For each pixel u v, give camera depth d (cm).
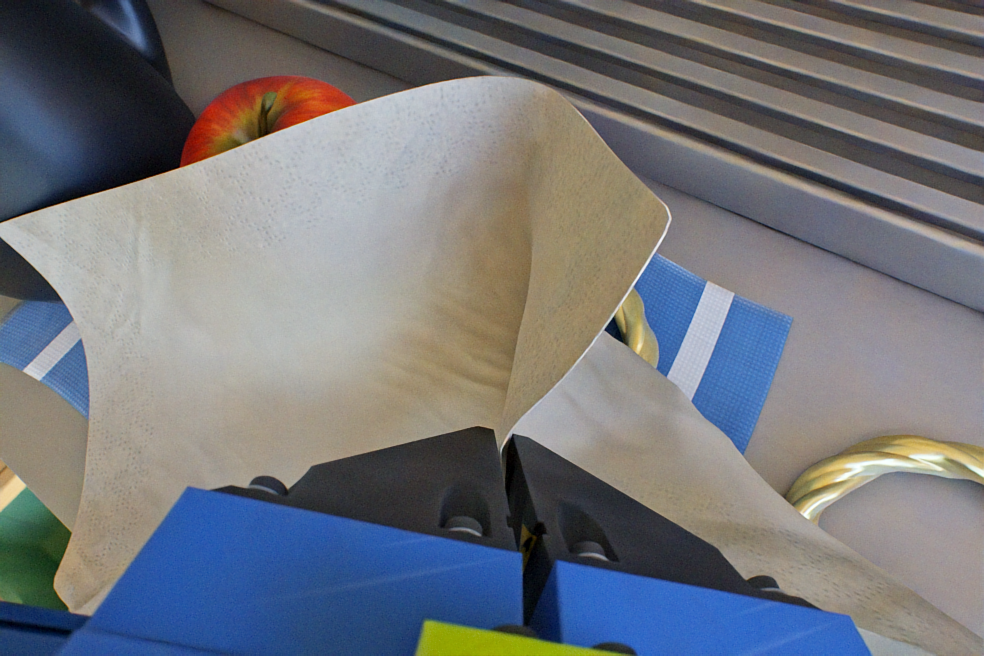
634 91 19.5
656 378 15.7
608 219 11.3
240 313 17.4
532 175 15.7
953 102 17.6
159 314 18.6
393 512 8.0
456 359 16.9
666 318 17.9
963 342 16.5
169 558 6.1
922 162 17.1
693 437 14.3
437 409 16.2
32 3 16.2
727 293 18.0
